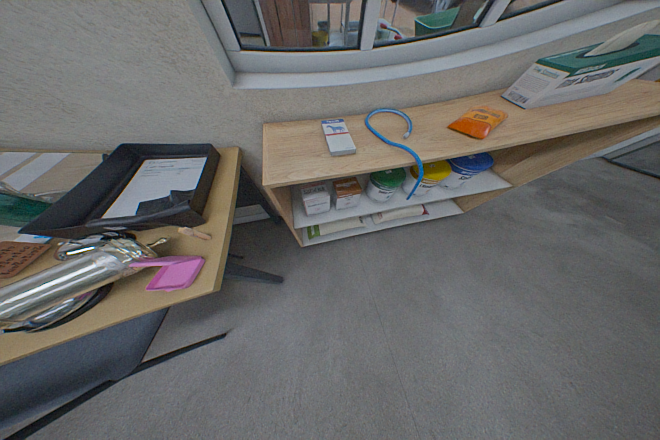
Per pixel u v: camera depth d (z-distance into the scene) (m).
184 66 0.488
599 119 0.627
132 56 0.472
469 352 0.916
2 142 0.613
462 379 0.866
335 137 0.567
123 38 0.451
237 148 0.696
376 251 1.180
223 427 0.781
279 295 1.010
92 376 0.534
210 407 0.805
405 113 0.704
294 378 0.834
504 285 1.099
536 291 1.095
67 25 0.440
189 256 0.412
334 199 0.833
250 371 0.848
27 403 0.524
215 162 0.617
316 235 1.088
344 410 0.794
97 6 0.422
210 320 0.951
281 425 0.776
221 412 0.798
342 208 0.865
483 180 1.022
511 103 0.720
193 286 0.400
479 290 1.072
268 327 0.928
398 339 0.917
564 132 0.603
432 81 0.673
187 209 0.445
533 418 0.842
